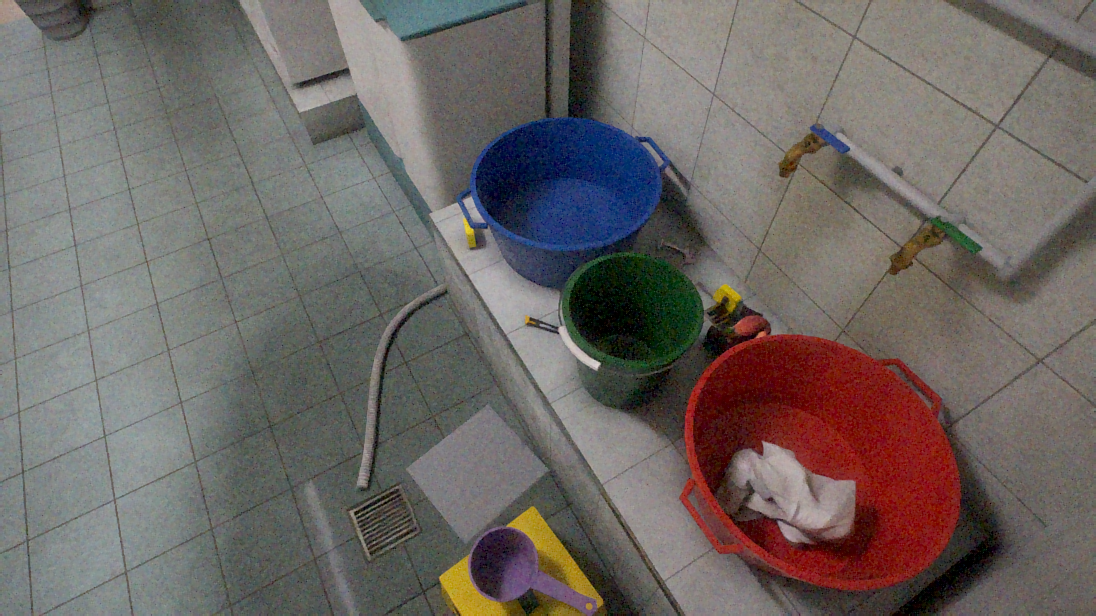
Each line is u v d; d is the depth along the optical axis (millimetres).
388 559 1410
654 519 1092
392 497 1497
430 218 1534
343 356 1735
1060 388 850
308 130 2229
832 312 1193
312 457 1557
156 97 2459
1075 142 708
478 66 1391
